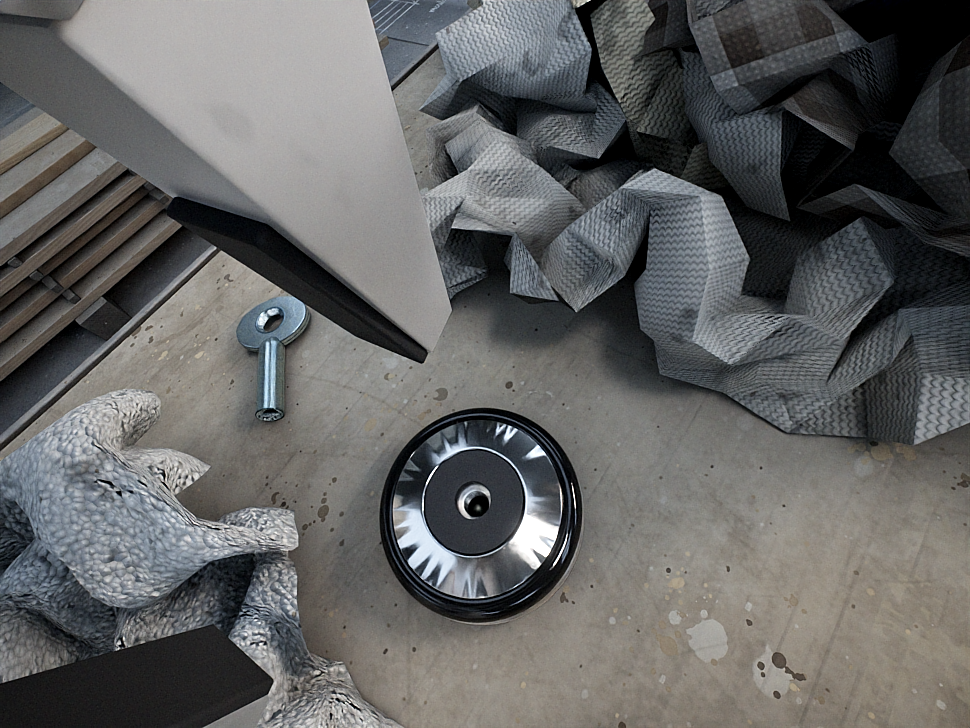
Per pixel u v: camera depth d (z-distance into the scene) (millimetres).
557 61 152
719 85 120
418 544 120
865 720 97
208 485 158
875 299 111
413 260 53
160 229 1339
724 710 102
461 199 139
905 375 112
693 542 119
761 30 110
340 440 156
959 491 113
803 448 125
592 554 123
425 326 60
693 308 108
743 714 101
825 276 117
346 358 172
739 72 116
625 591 117
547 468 123
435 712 113
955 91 89
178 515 100
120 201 1226
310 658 113
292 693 106
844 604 107
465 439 131
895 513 113
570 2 141
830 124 112
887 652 102
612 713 106
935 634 102
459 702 113
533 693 111
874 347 111
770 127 123
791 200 140
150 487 101
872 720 97
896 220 111
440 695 115
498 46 153
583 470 134
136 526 103
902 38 116
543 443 128
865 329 122
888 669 100
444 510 122
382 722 110
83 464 101
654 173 121
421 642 121
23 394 1293
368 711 109
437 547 118
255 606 105
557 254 132
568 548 114
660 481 128
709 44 118
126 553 105
